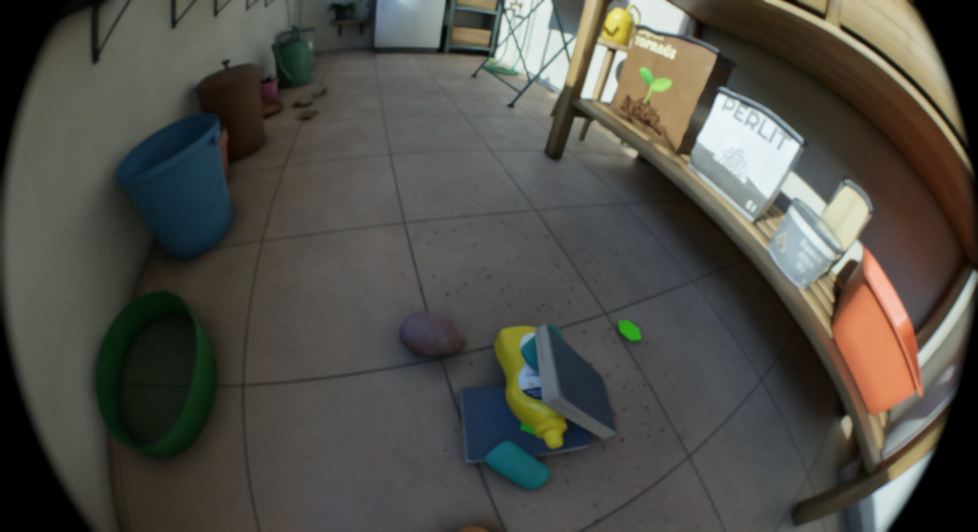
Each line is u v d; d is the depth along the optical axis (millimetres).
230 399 315
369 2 1976
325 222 625
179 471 190
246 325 411
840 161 444
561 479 339
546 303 571
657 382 471
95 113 175
